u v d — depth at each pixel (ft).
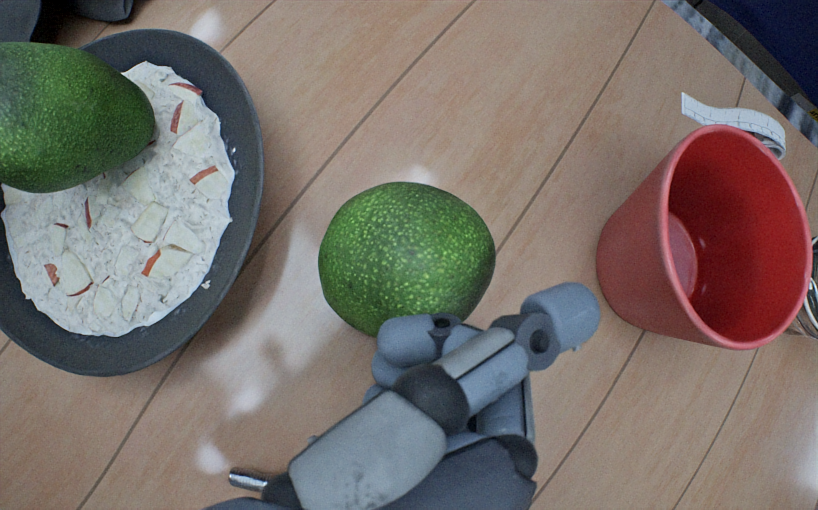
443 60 0.946
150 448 0.752
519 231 0.894
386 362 0.508
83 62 0.520
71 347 0.649
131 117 0.621
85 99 0.515
